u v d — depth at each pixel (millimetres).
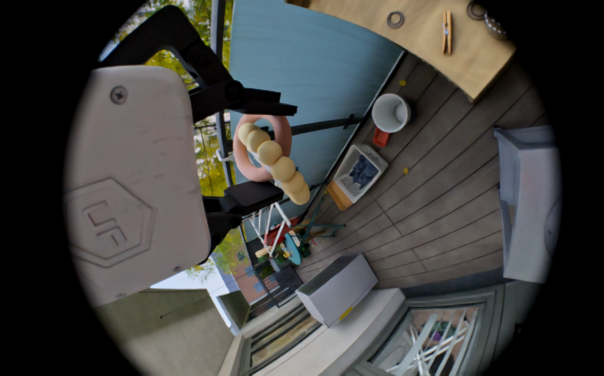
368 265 1846
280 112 90
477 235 797
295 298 4389
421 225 1157
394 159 1165
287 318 3429
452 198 895
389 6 181
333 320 1420
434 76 704
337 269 1809
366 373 831
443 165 882
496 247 690
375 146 1256
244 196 115
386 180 1293
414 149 1009
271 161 90
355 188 1613
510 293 545
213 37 283
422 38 178
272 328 3195
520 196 212
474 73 147
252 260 3588
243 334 3273
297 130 840
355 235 1883
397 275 1541
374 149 1274
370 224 1623
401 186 1198
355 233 1870
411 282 1406
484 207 725
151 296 1355
